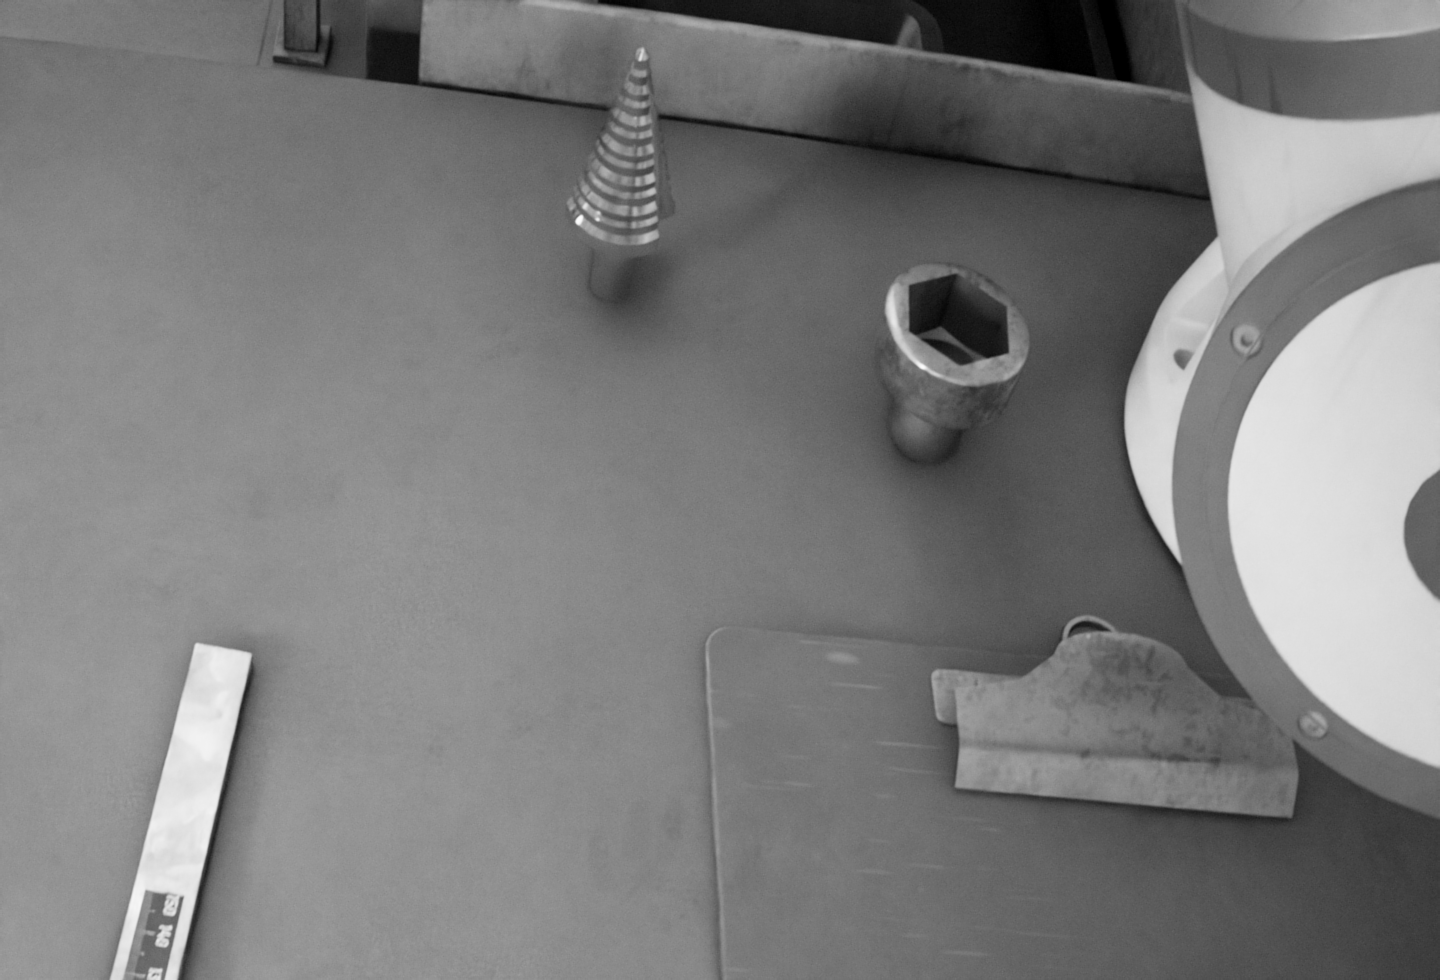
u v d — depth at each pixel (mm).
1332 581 324
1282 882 451
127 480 491
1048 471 526
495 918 428
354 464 502
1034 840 451
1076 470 528
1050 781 455
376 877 431
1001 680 476
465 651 470
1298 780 469
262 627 468
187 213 552
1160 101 586
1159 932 439
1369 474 308
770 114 600
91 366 513
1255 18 288
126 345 519
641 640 477
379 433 509
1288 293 298
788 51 583
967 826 451
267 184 562
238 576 476
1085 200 598
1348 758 344
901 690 473
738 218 575
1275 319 301
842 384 538
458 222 561
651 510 503
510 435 513
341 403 514
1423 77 267
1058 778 455
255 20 2062
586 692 466
